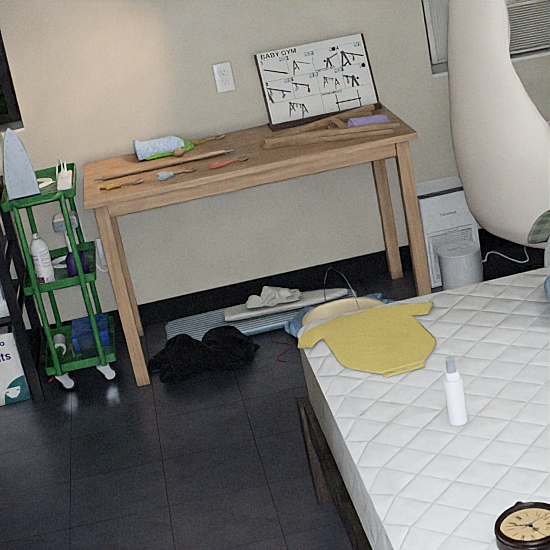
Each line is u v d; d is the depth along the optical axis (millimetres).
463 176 4157
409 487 2354
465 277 4620
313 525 3342
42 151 4695
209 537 3376
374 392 2773
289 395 4148
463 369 2800
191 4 4604
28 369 4407
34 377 4421
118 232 4747
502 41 3745
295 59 4688
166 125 4741
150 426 4109
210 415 4109
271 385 4249
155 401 4291
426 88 4858
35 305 4842
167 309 4983
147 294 4951
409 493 2333
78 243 4837
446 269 4640
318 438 3131
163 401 4279
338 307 4188
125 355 4738
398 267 4981
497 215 4043
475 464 2389
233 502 3537
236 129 4790
